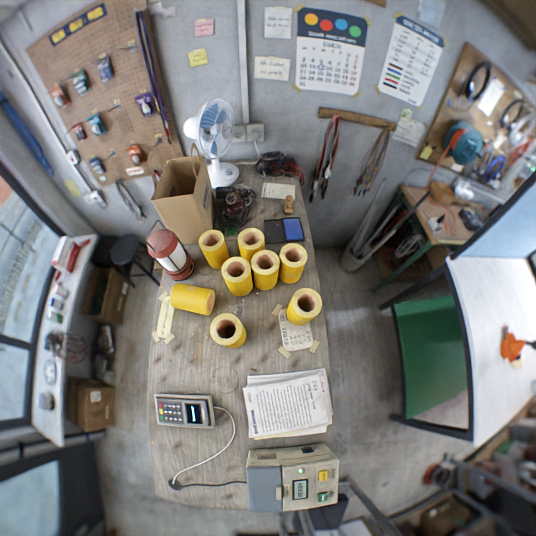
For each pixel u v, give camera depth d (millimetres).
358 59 473
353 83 584
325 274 1674
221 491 273
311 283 613
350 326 1434
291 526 466
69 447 500
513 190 823
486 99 357
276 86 634
